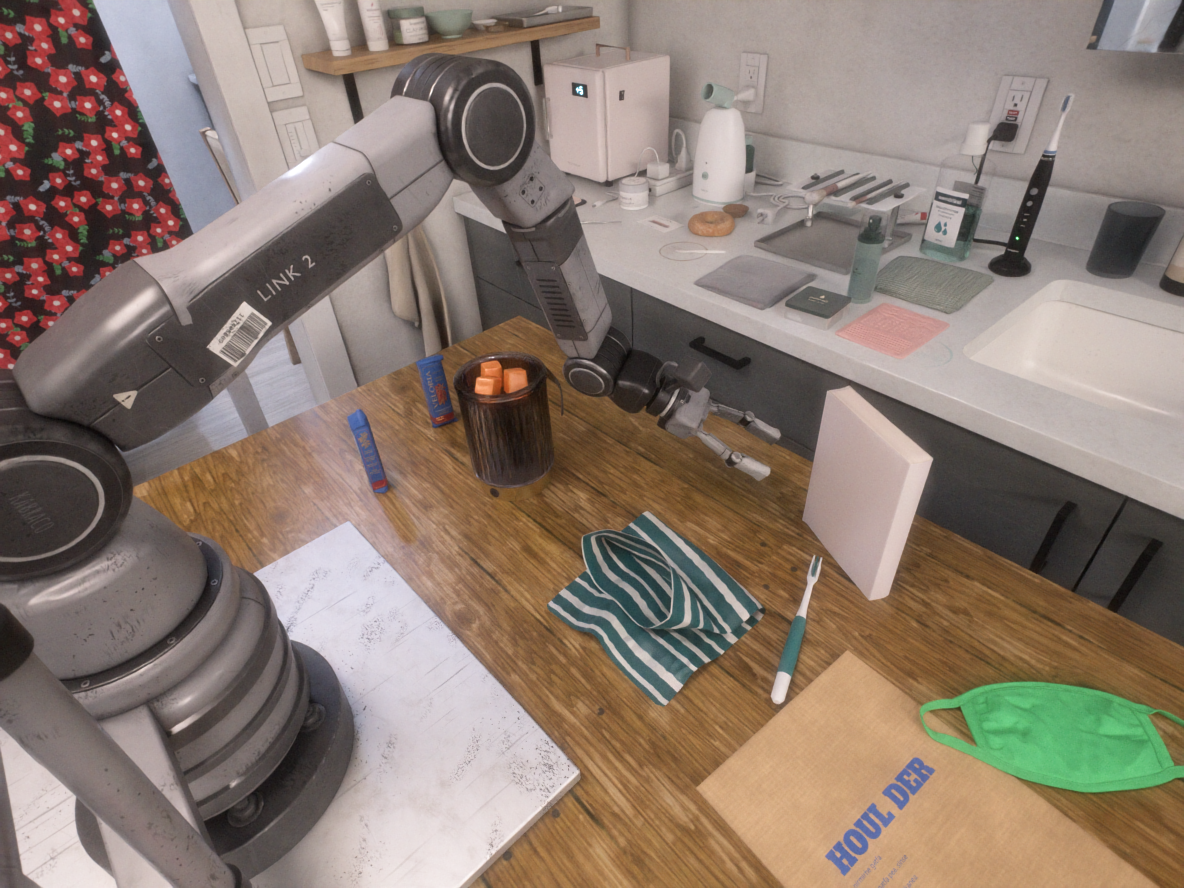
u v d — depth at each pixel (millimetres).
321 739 566
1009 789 558
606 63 1479
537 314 1562
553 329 655
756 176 1576
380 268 1553
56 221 1210
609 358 682
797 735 603
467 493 892
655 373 694
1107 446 753
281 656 531
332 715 583
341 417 1052
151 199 1287
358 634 703
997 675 643
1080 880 506
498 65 455
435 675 659
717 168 1386
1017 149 1172
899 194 1150
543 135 1681
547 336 1219
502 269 1597
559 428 995
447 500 884
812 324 1000
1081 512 803
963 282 1066
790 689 643
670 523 826
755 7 1429
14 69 1098
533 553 800
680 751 602
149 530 439
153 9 3200
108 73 1171
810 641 683
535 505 866
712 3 1501
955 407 844
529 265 595
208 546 506
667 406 699
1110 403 1087
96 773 241
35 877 540
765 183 1520
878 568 688
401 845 540
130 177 1253
